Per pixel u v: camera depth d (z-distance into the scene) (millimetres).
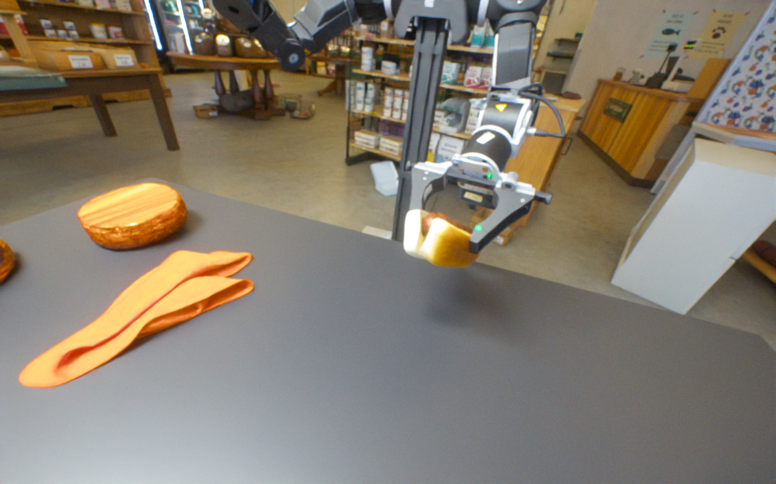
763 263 1884
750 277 1972
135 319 360
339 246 546
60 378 301
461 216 2326
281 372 333
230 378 322
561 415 321
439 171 366
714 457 300
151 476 247
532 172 2086
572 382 356
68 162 2493
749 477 287
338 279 471
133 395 298
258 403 303
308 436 282
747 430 326
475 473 270
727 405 349
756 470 293
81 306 383
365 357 359
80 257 459
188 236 529
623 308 475
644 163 3187
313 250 528
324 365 345
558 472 276
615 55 4820
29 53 2277
